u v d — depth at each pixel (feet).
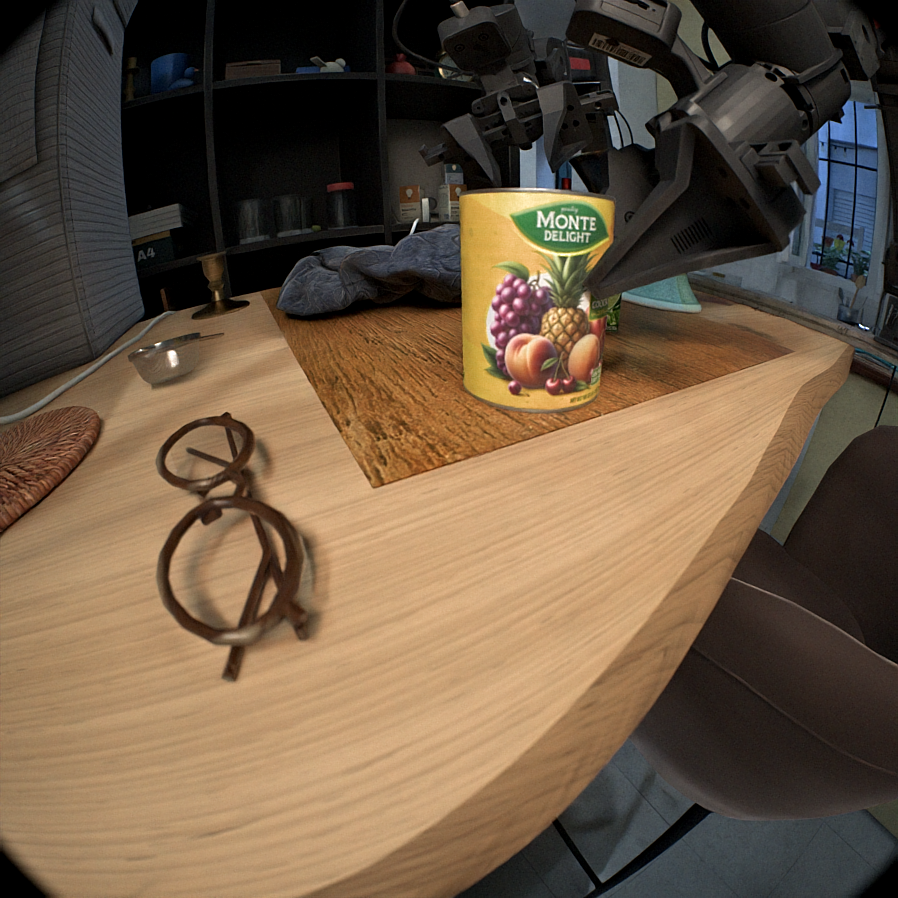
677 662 0.311
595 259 0.532
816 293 4.249
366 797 0.201
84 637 0.276
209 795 0.185
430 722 0.251
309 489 0.492
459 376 0.783
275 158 2.910
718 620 0.599
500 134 0.907
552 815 0.214
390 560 0.390
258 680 0.272
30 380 1.076
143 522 0.431
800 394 0.741
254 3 1.779
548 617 0.327
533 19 5.851
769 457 0.527
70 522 0.421
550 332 0.572
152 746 0.206
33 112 0.594
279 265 3.424
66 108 0.710
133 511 0.449
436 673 0.286
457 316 1.217
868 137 5.133
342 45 2.412
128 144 2.032
